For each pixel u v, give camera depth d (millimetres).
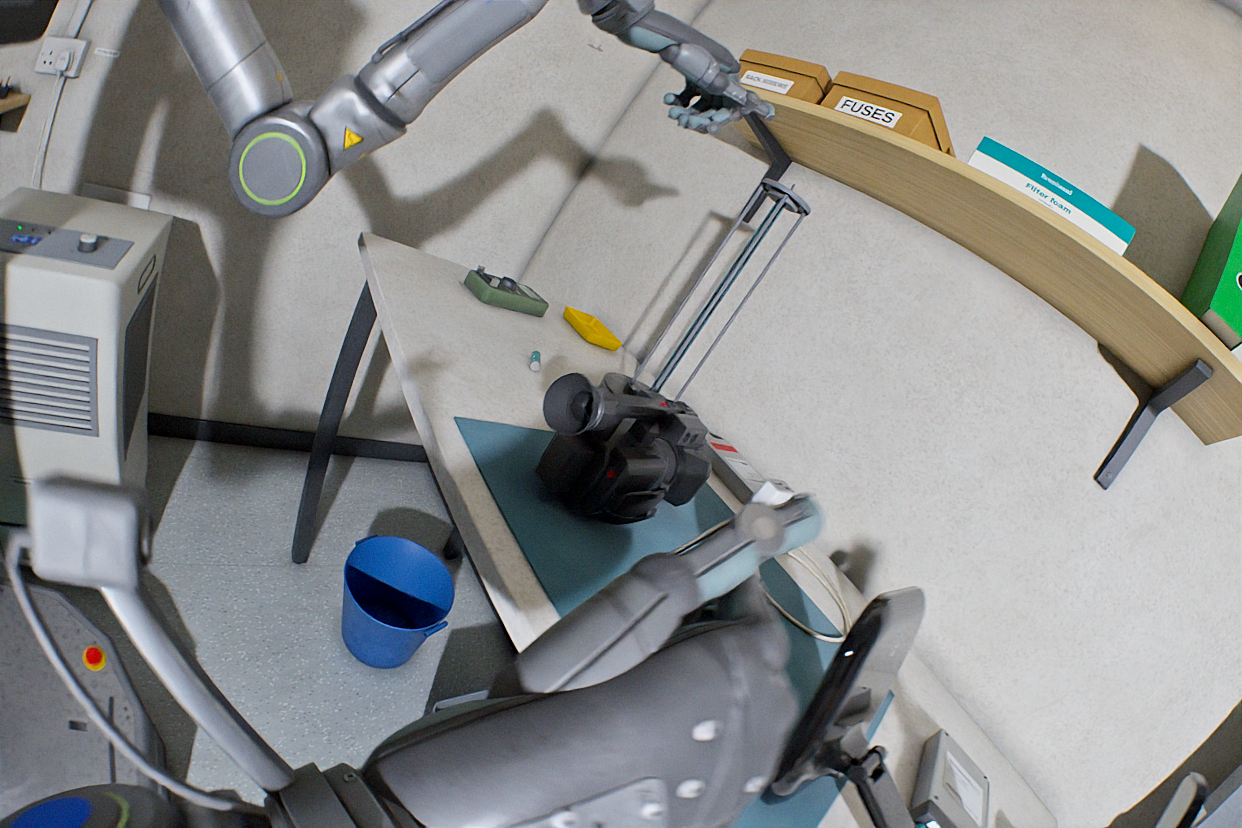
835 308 825
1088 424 527
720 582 147
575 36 1017
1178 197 385
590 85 1153
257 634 841
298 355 1186
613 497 419
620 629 120
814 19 864
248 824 59
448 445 416
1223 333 246
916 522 700
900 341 743
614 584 138
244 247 894
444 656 1155
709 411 983
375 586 1114
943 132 568
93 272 362
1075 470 537
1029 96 558
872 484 756
